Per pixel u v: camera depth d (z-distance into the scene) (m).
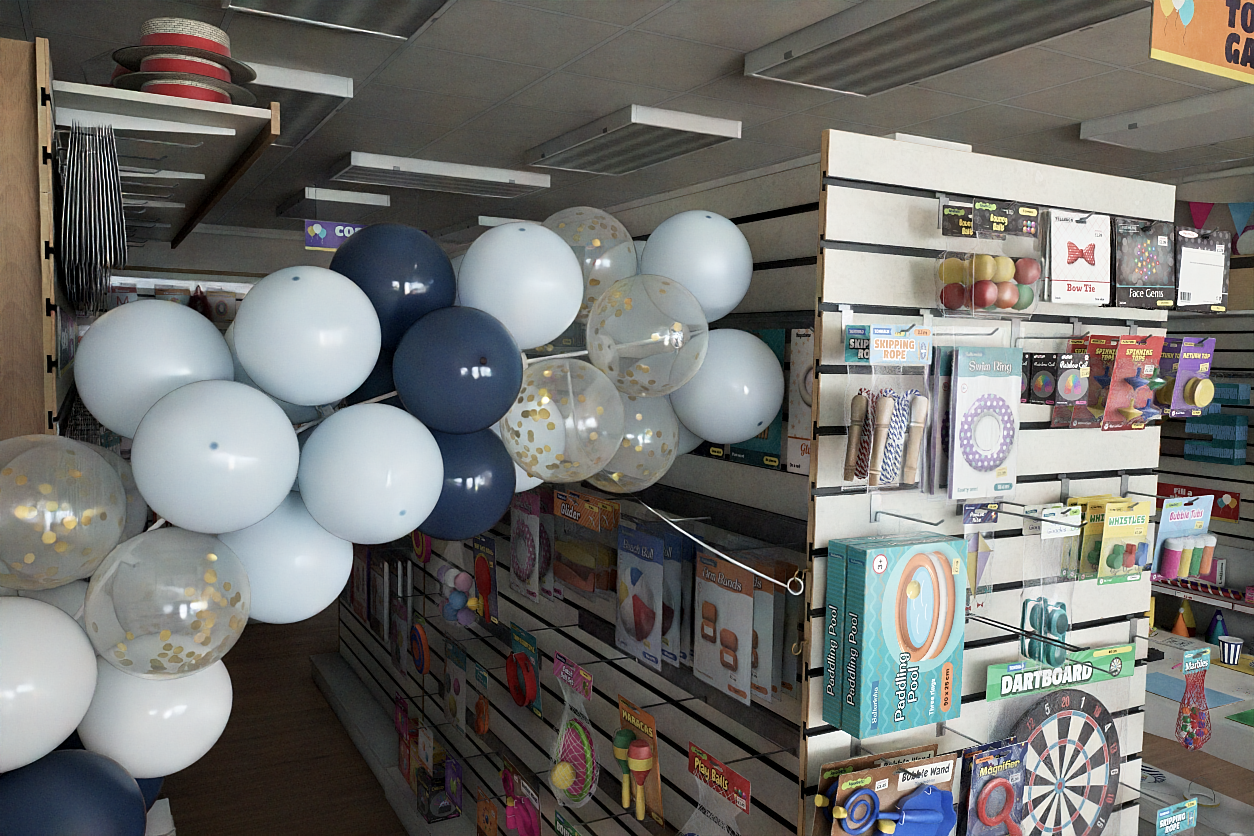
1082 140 4.884
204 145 2.276
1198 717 1.909
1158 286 1.751
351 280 1.401
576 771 2.335
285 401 1.374
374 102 4.429
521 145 5.279
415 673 4.140
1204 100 4.013
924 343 1.495
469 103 4.404
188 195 3.056
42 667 1.135
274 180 6.601
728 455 2.095
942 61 3.392
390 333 1.508
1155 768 3.925
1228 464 5.117
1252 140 4.822
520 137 5.082
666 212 2.282
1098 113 4.351
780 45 3.404
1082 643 1.931
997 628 1.808
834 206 1.551
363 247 1.482
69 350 2.510
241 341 1.321
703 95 4.177
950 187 1.670
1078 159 5.342
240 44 3.625
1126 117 4.311
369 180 6.073
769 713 1.967
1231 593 5.037
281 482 1.258
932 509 1.705
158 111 1.953
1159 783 3.787
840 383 1.583
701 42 3.470
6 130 1.712
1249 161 5.205
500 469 1.534
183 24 1.968
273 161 5.918
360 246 1.485
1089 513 1.764
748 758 1.827
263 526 1.373
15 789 1.162
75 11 3.315
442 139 5.176
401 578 4.039
